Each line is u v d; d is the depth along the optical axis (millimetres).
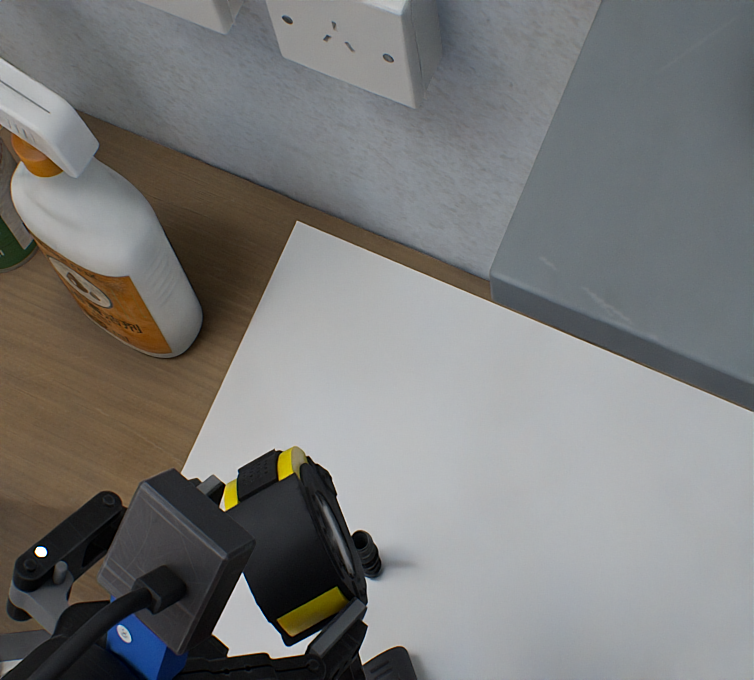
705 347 510
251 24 932
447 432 1050
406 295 1088
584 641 992
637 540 1010
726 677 973
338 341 1083
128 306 1014
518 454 1039
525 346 1064
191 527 541
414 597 1015
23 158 901
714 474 1018
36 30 1091
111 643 579
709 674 975
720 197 528
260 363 1084
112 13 1009
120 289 991
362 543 994
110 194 951
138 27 1009
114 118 1163
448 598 1012
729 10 551
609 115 543
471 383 1060
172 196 1140
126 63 1067
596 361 1055
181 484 559
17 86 868
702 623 986
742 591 990
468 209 1009
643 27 553
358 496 1043
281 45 851
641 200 531
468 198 996
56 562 622
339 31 807
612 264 524
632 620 992
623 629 991
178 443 1073
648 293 519
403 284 1091
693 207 528
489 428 1048
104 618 506
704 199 528
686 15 553
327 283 1099
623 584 1001
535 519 1023
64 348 1109
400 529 1032
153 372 1094
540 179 538
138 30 1013
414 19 781
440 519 1031
